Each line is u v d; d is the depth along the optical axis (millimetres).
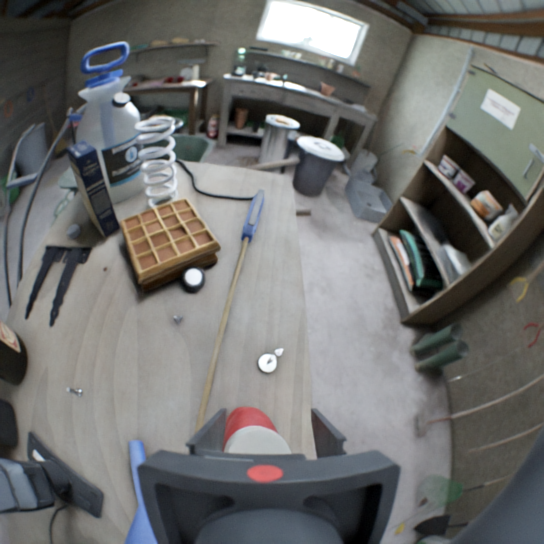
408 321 1405
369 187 2273
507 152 494
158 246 365
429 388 1172
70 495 113
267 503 50
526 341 577
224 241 478
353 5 864
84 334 296
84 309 319
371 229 1990
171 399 285
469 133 740
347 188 2235
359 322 1356
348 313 1376
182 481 52
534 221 480
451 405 1092
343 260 1641
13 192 1159
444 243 1269
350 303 1425
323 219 1879
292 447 281
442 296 1098
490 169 866
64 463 154
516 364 644
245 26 1345
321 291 1427
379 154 2353
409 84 1526
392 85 1841
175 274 390
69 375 250
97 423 227
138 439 237
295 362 362
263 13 1169
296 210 1000
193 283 383
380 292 1547
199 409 263
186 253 363
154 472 53
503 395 672
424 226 1340
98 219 367
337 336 1266
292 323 403
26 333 247
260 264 463
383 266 1723
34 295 289
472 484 514
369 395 1090
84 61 146
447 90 1020
